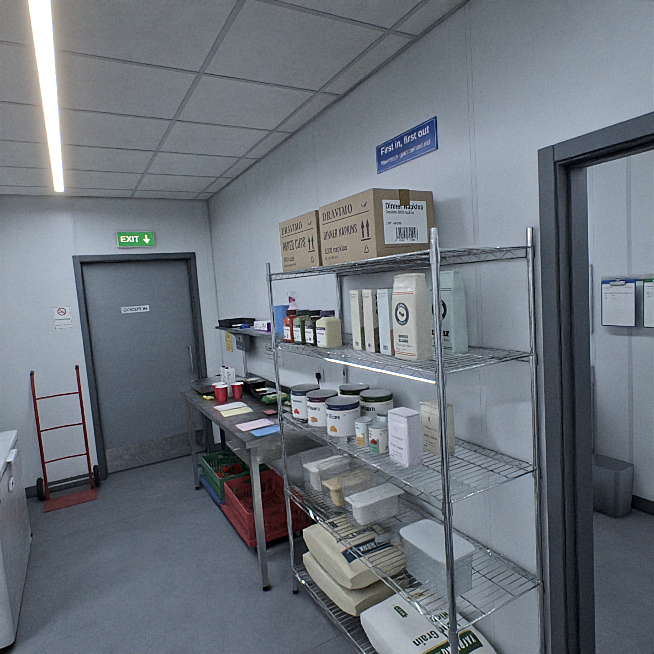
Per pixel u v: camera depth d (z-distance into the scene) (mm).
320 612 2427
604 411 3339
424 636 1829
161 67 1963
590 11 1293
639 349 3085
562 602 1569
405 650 1791
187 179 3900
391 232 1720
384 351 1746
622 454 3260
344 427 2037
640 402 3116
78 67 1919
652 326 2953
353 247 1811
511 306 1635
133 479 4405
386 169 2157
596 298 3299
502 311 1672
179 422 4880
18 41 1700
